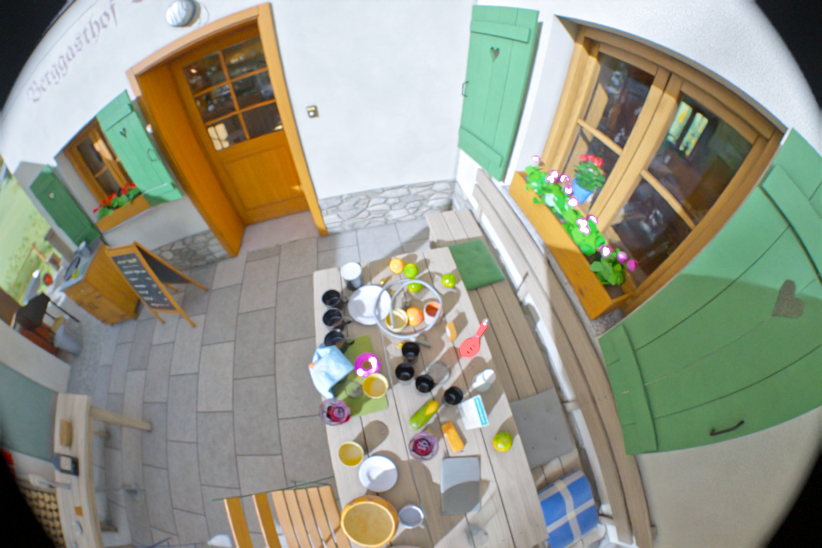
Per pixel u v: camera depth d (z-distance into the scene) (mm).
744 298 255
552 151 1193
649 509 497
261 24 840
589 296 908
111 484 791
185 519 899
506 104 1069
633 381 623
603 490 816
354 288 1200
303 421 1507
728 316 302
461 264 1642
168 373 1577
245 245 2409
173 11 469
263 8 759
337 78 1311
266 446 1378
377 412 916
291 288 2111
